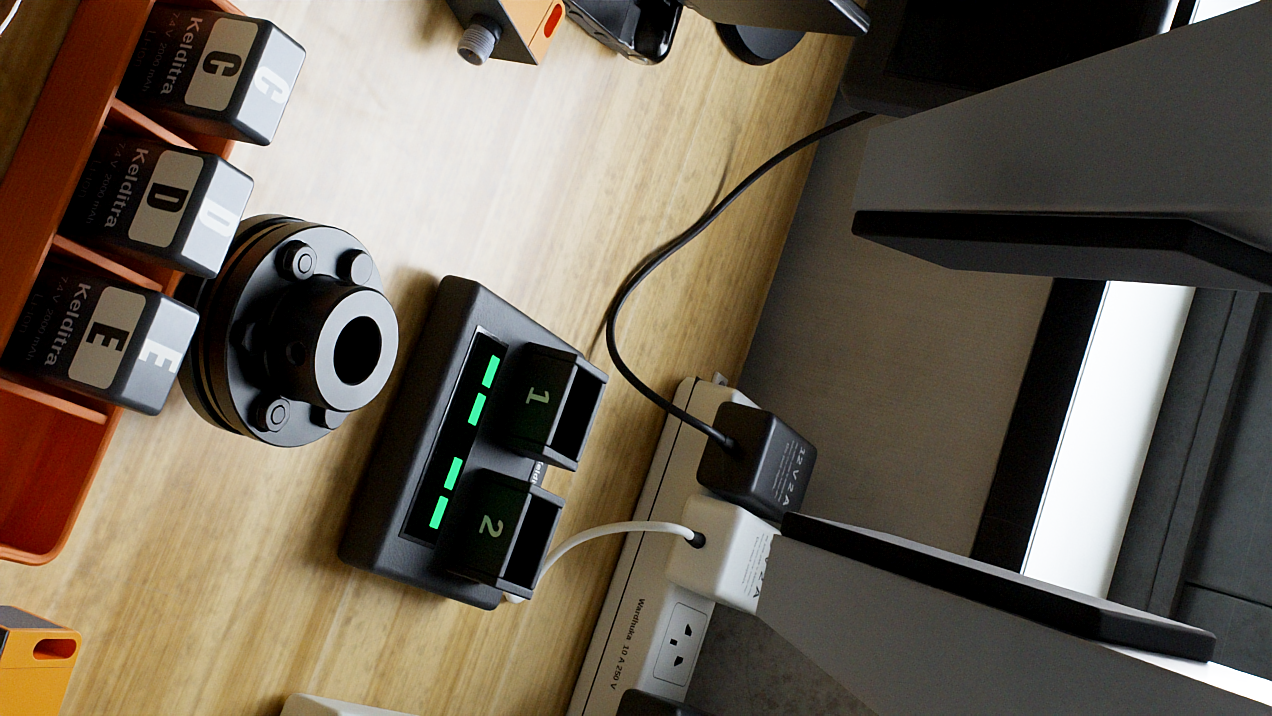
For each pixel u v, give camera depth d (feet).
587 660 2.384
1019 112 0.363
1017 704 0.323
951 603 0.345
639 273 2.286
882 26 2.167
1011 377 2.532
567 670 2.374
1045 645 0.320
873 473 2.581
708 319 2.538
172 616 1.630
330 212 1.704
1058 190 0.347
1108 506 2.823
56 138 1.330
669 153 2.316
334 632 1.864
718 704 2.572
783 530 0.404
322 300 1.459
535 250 2.062
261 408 1.472
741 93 2.474
